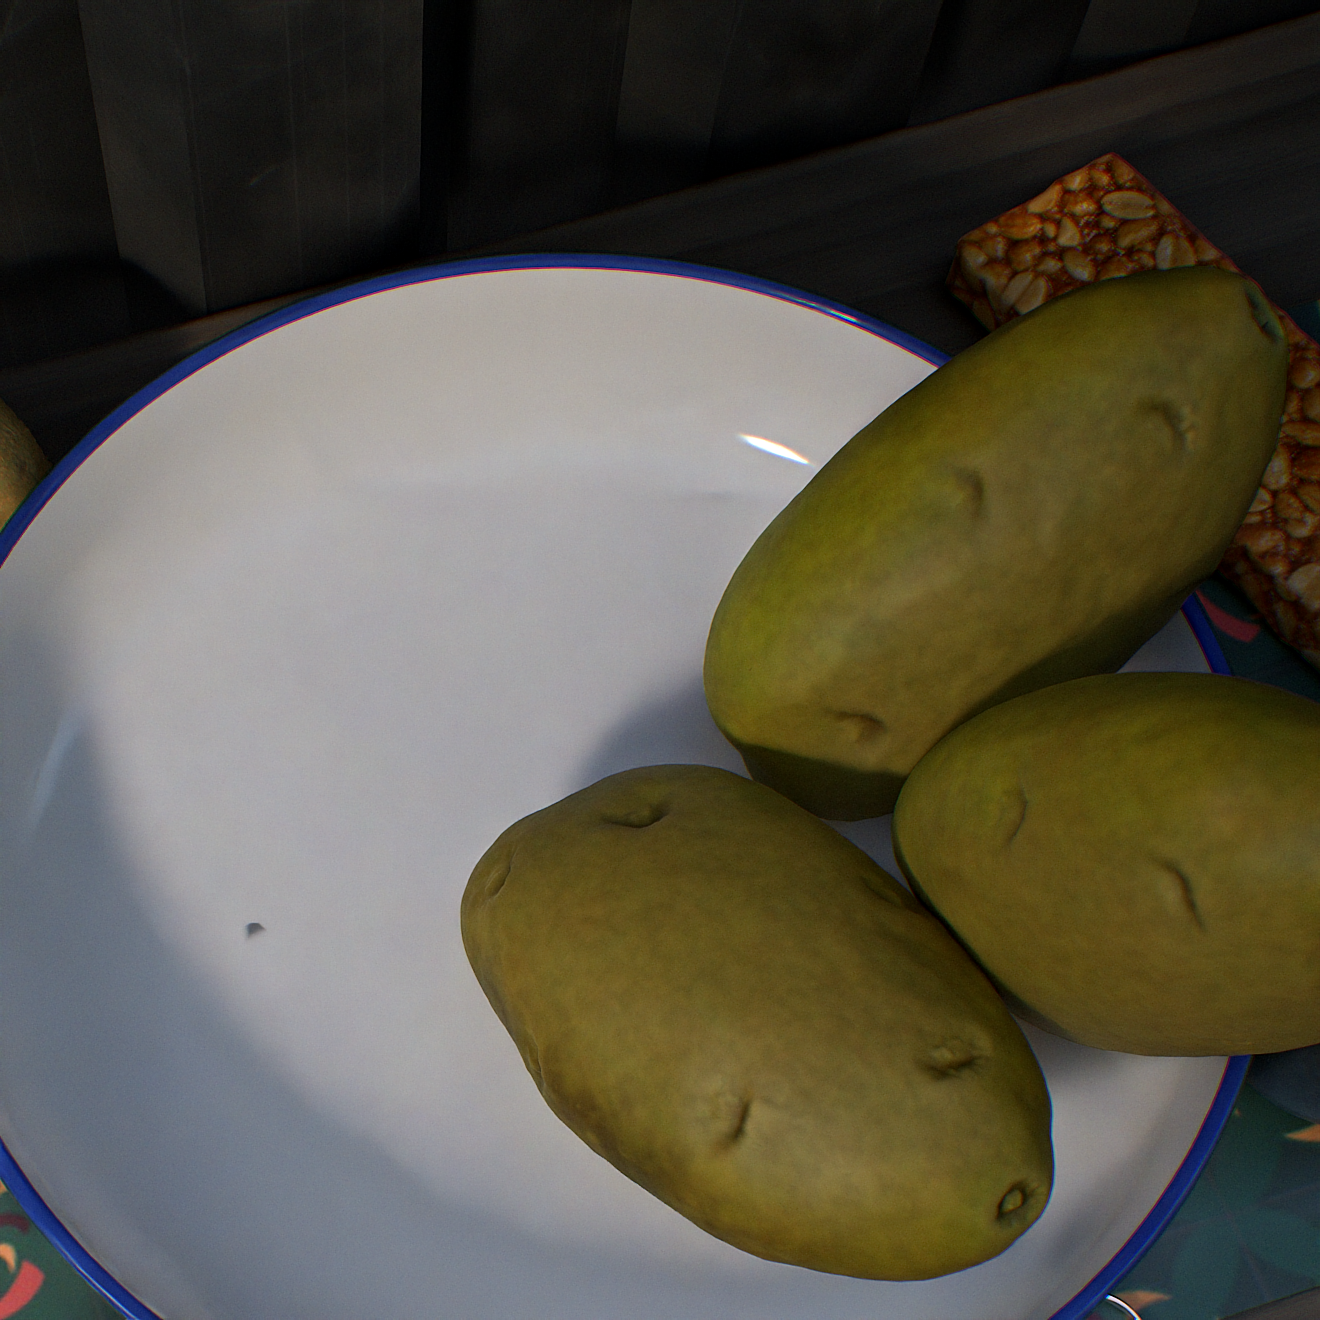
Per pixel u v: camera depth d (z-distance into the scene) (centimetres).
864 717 36.5
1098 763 30.4
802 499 36.3
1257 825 28.5
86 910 40.0
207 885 40.5
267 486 42.6
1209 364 33.6
